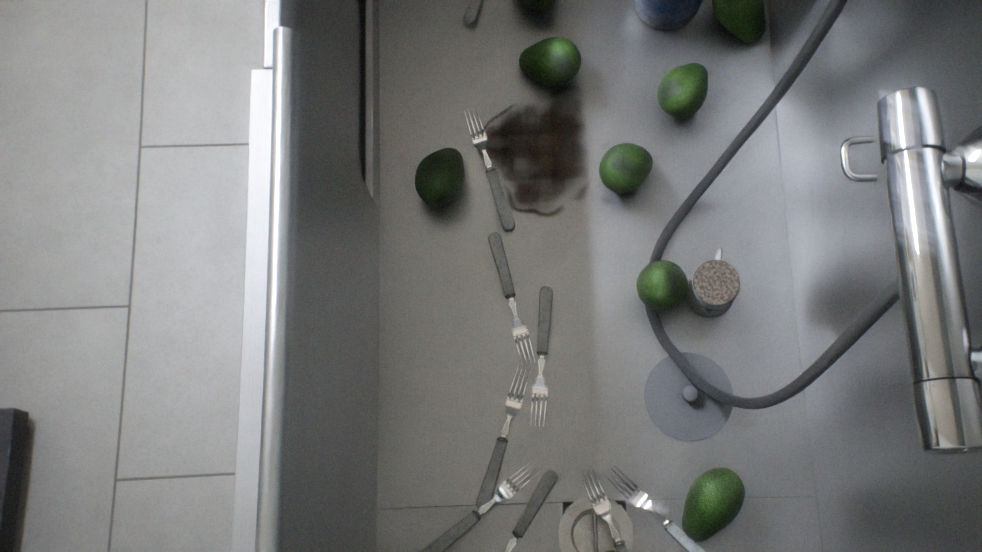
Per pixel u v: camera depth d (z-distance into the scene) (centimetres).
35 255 196.4
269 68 102.3
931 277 78.4
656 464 138.7
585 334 143.5
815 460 136.4
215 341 191.2
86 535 183.2
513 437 140.1
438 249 147.2
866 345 113.0
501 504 138.0
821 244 129.0
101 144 201.7
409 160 150.8
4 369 191.1
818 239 130.3
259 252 96.4
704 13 155.3
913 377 78.4
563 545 136.1
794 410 140.0
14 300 194.3
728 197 147.9
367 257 137.0
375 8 153.3
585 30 155.2
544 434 140.1
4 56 206.8
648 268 136.9
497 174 149.9
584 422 140.4
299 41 110.9
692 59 153.5
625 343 143.0
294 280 96.6
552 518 137.3
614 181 141.6
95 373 190.4
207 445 186.4
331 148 116.2
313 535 101.3
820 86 127.6
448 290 145.6
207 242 196.1
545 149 150.6
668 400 140.4
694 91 144.9
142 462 186.1
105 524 183.6
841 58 118.9
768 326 143.0
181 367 190.2
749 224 146.8
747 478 137.9
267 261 94.9
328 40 126.3
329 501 108.9
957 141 87.6
